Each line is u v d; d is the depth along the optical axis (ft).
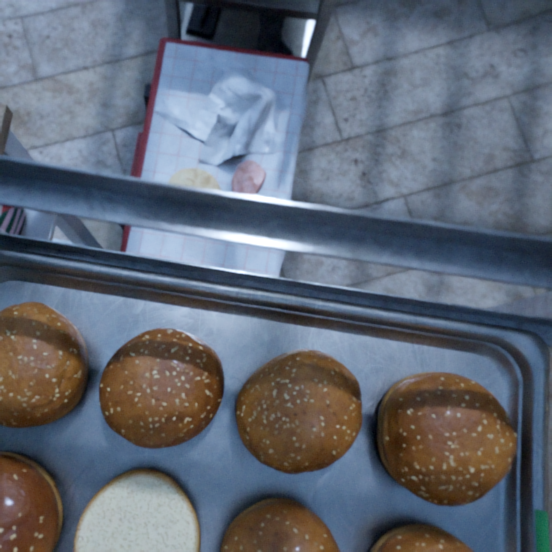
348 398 1.195
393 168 5.635
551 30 5.913
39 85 5.814
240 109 4.123
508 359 1.371
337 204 5.561
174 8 4.402
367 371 1.388
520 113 5.746
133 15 5.974
